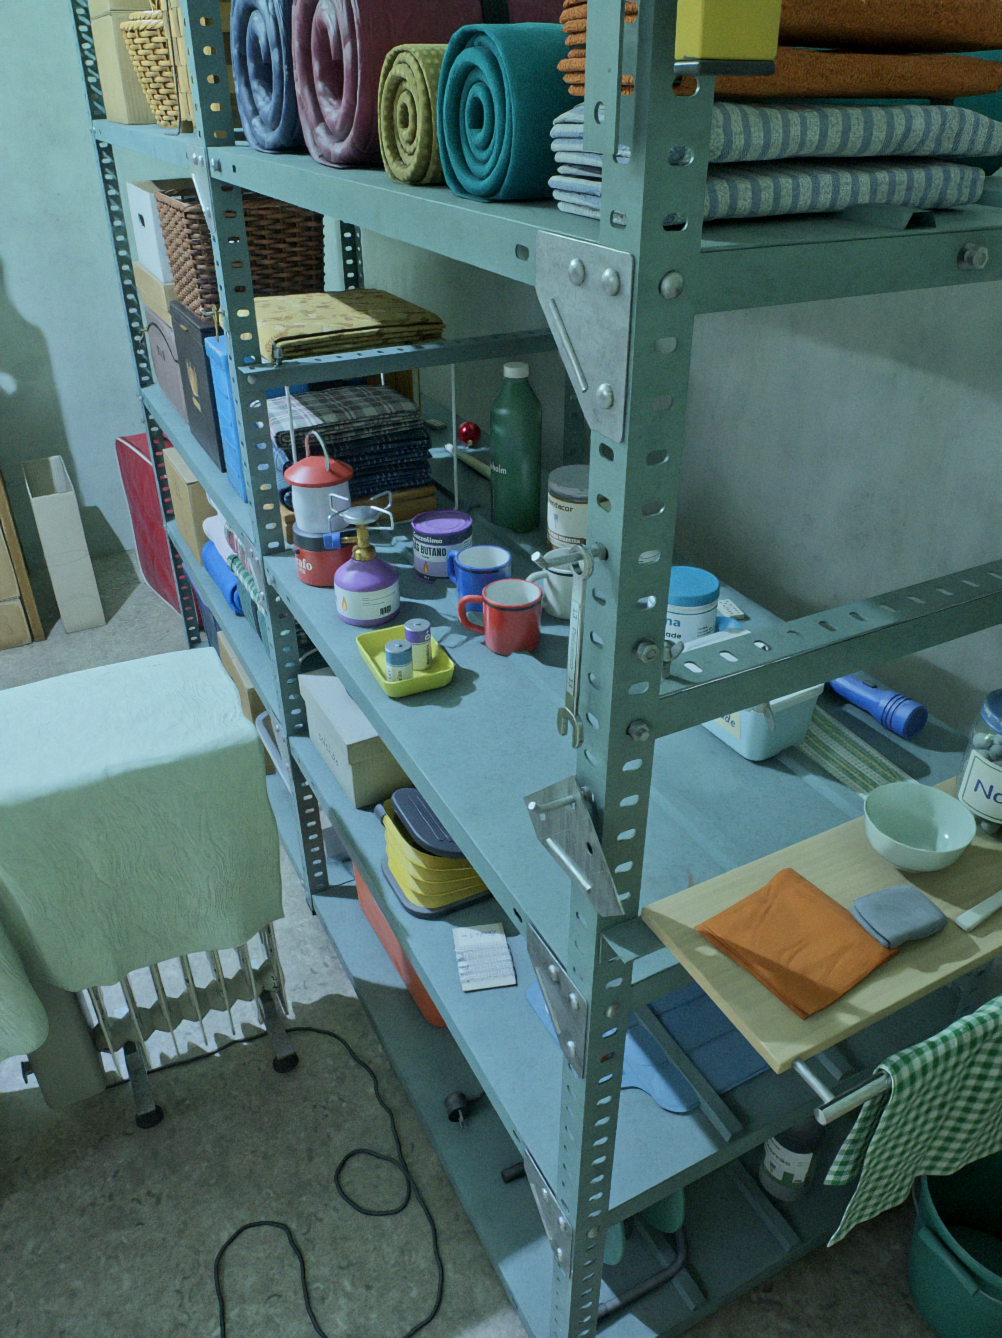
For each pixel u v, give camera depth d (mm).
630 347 546
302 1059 1703
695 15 434
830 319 1380
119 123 1934
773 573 1624
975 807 847
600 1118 923
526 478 1603
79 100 2812
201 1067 1688
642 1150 1088
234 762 1292
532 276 625
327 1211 1472
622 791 714
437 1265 1405
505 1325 1335
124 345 3181
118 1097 1636
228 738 1287
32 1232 1438
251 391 1449
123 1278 1384
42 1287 1371
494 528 1654
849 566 1467
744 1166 1477
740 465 1631
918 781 1082
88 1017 1557
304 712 1758
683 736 1156
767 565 1633
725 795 1062
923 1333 1321
